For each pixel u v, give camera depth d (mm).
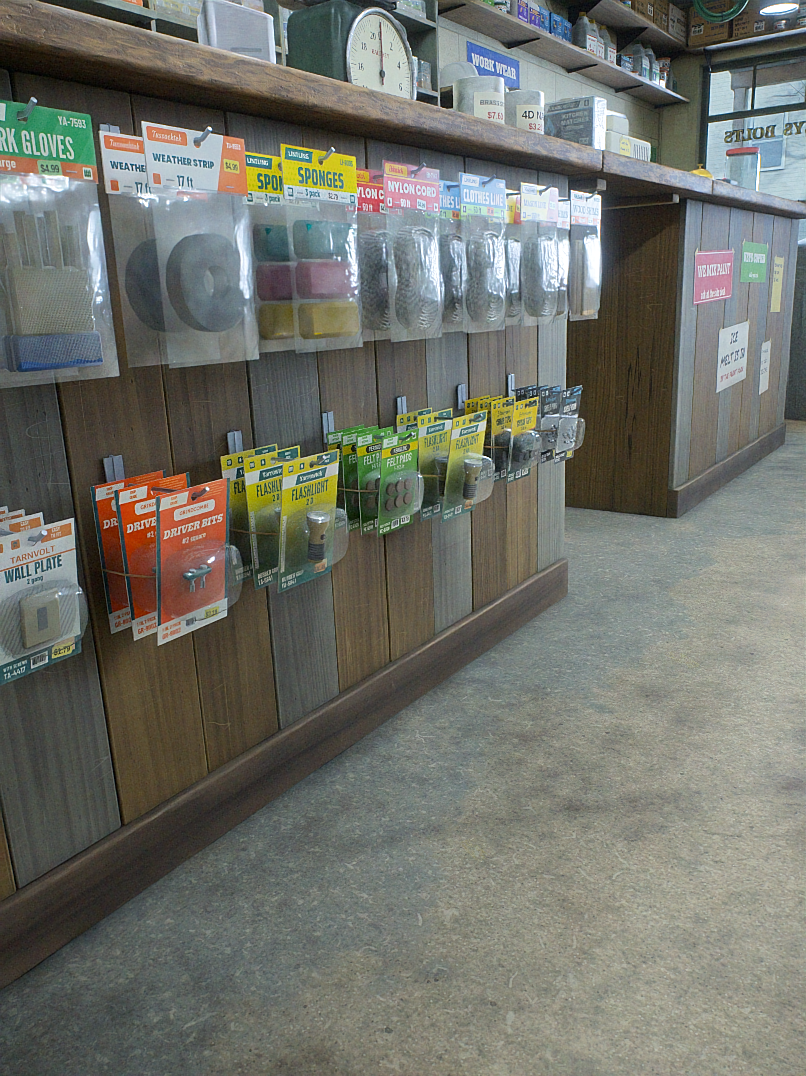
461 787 1260
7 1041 856
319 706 1331
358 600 1376
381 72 1673
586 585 2084
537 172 1680
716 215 2613
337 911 1018
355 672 1394
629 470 2680
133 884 1050
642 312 2536
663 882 1043
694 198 2417
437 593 1570
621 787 1244
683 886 1035
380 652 1444
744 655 1661
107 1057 833
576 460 2773
